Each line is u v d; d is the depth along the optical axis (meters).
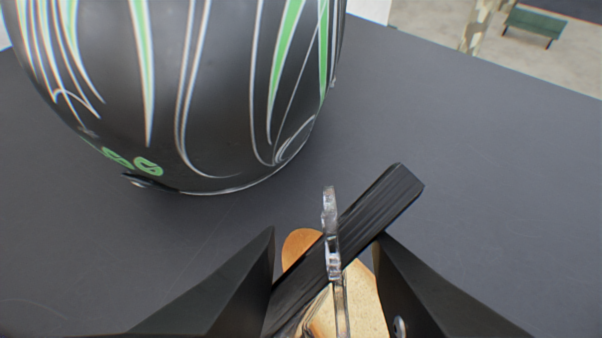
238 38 0.206
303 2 0.225
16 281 0.300
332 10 0.255
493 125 0.407
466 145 0.389
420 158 0.378
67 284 0.298
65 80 0.213
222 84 0.216
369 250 0.315
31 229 0.330
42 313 0.284
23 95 0.446
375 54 0.492
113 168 0.373
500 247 0.315
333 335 0.253
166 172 0.278
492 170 0.368
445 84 0.452
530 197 0.347
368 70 0.470
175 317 0.075
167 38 0.194
